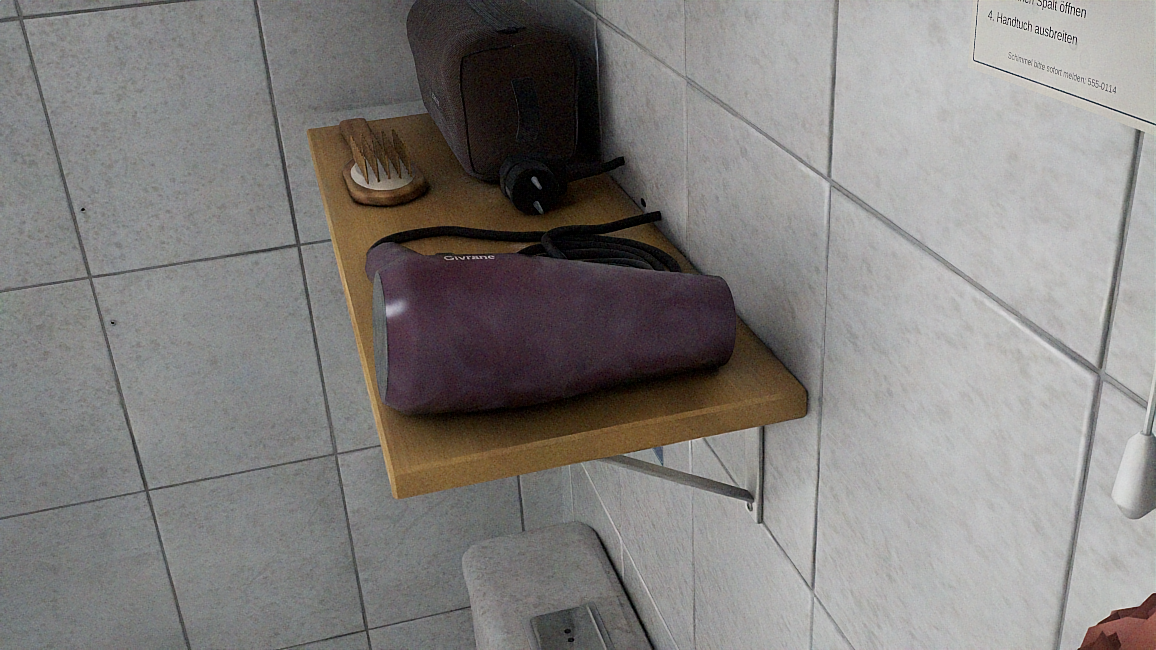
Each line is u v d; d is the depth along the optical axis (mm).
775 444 698
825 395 616
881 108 507
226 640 1373
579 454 610
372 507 1348
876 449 568
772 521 725
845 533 621
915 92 478
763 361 662
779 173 625
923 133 477
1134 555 394
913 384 521
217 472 1278
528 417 624
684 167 772
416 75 1152
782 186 624
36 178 1100
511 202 891
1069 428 416
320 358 1254
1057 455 426
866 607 611
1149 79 348
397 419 630
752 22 624
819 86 561
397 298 577
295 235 1191
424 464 590
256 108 1126
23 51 1051
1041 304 420
